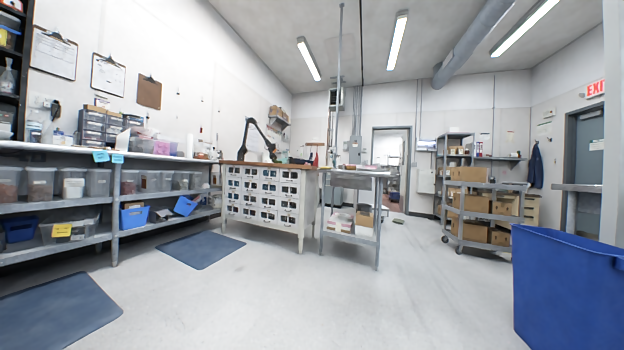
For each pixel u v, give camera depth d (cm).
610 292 56.6
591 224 216.4
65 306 84.4
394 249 200.8
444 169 328.1
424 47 291.3
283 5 236.4
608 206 69.9
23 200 92.2
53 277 105.3
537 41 248.8
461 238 192.3
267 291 116.7
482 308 111.7
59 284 98.3
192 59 220.4
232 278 127.0
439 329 94.5
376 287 129.3
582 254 62.3
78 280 104.0
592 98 214.1
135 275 118.6
